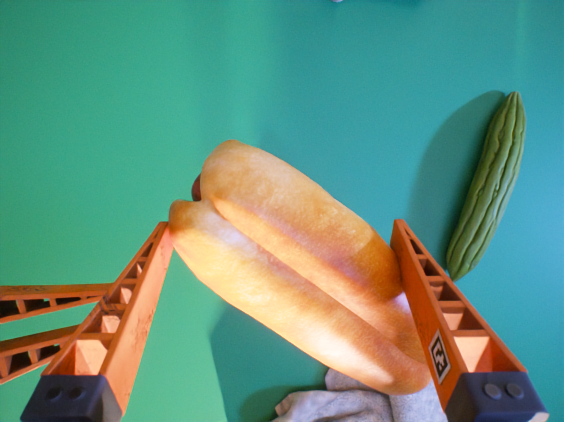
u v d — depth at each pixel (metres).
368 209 0.407
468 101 0.402
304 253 0.160
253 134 0.403
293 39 0.399
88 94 0.402
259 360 0.414
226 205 0.155
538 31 0.398
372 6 0.397
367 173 0.405
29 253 0.409
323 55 0.399
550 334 0.413
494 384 0.111
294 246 0.159
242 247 0.160
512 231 0.408
